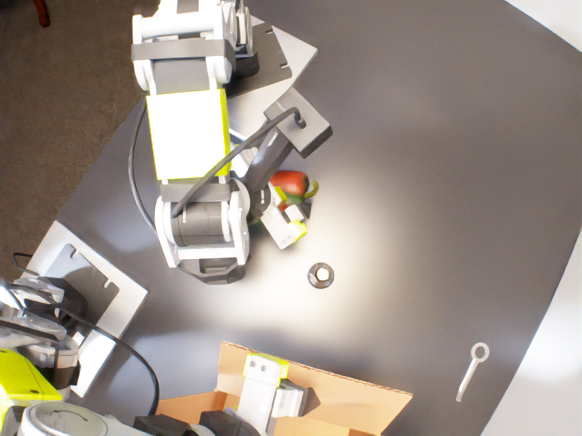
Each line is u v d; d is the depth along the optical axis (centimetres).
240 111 66.2
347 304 62.3
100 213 64.7
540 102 69.3
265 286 62.8
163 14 33.8
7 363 22.3
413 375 60.3
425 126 67.9
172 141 33.8
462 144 67.4
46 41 153.4
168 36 34.5
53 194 140.4
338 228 64.5
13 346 26.2
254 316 61.9
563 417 43.3
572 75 70.7
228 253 41.0
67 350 31.7
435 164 66.6
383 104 68.6
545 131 68.2
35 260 61.3
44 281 54.2
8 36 154.5
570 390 45.2
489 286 62.9
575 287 57.6
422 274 63.2
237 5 50.5
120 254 63.4
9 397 18.5
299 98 42.3
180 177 35.0
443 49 71.0
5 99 148.2
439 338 61.4
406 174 66.3
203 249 40.8
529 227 64.8
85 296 59.5
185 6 33.7
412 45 71.0
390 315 62.0
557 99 69.6
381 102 68.6
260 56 67.2
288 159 66.6
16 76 150.2
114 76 149.5
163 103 32.5
